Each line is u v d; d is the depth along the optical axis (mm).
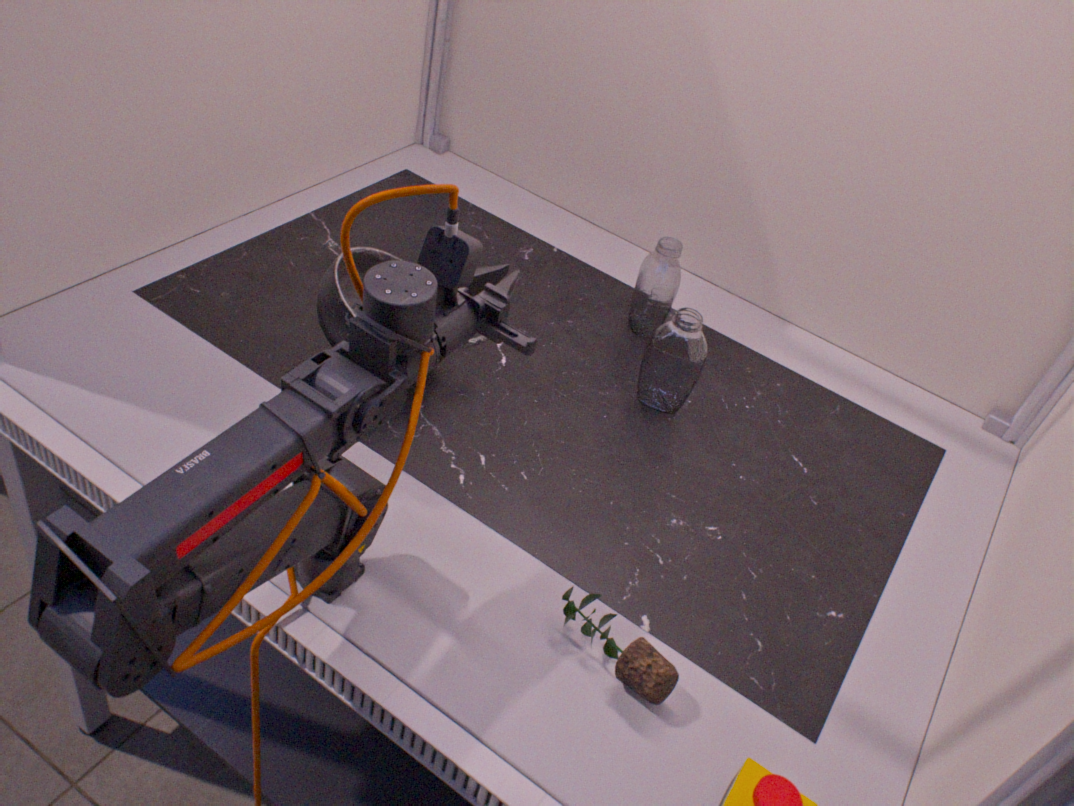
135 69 1105
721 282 1488
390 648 873
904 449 1258
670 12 1322
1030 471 1159
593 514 1054
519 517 1029
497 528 1010
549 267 1439
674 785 823
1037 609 794
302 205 1440
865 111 1237
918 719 928
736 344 1375
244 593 695
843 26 1202
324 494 823
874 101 1225
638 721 865
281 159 1397
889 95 1211
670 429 1196
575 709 861
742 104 1327
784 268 1414
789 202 1358
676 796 816
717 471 1151
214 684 1527
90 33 1034
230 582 716
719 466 1159
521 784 800
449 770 818
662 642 938
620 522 1053
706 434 1202
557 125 1521
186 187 1264
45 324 1123
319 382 744
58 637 626
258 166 1363
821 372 1363
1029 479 1137
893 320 1356
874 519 1139
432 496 1029
